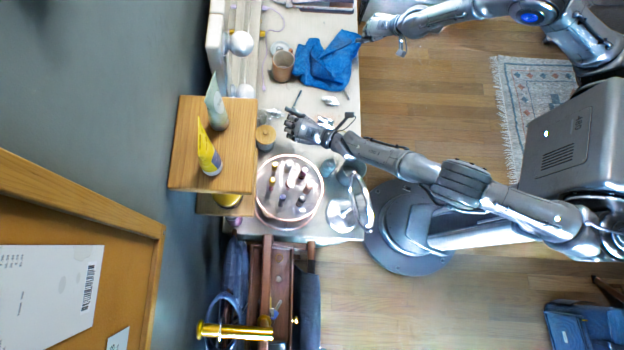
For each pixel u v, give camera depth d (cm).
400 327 174.5
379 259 179.7
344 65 126.8
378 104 210.7
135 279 39.5
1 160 17.4
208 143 44.5
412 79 215.5
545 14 67.7
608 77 76.9
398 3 208.7
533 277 181.1
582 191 69.2
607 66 74.1
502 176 197.1
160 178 49.7
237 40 57.9
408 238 173.2
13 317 19.8
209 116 49.7
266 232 113.5
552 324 168.4
